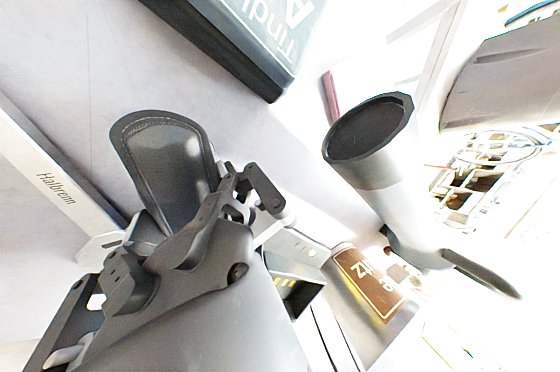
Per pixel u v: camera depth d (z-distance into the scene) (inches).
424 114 13.69
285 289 8.03
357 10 5.36
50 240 4.01
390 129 2.96
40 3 2.66
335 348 12.99
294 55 3.02
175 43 3.62
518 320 75.82
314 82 5.72
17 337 4.56
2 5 2.52
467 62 13.47
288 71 3.12
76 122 3.40
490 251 93.25
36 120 3.14
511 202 97.43
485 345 78.59
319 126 6.68
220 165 4.45
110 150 3.85
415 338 28.43
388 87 7.75
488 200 94.91
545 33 10.69
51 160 3.20
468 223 106.47
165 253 2.66
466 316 87.26
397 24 43.28
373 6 5.58
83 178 3.72
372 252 18.38
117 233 4.26
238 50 3.19
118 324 2.02
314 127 6.58
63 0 2.75
